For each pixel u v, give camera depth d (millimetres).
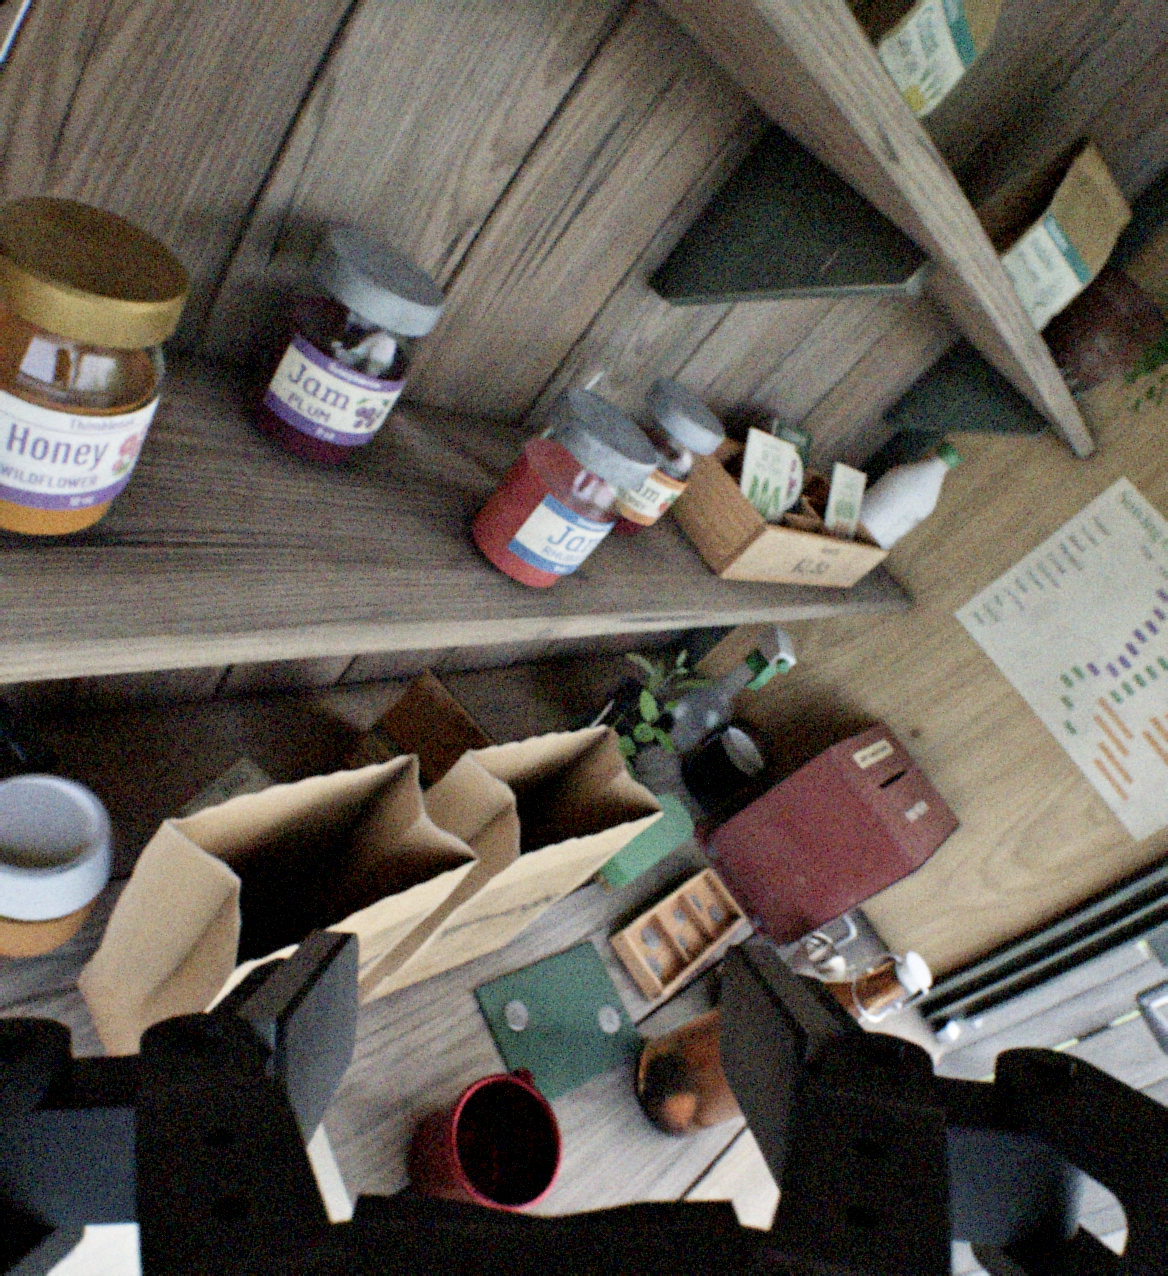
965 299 458
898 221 389
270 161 329
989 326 478
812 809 881
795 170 457
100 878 407
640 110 409
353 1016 120
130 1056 80
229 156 316
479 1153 546
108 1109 69
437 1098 558
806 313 668
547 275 478
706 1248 53
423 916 462
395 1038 569
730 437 782
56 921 398
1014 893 965
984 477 955
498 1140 555
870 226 432
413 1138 519
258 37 280
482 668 921
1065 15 497
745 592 657
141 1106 55
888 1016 973
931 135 549
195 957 371
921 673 1022
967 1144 76
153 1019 401
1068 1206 74
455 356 494
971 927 1001
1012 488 936
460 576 411
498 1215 57
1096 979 1527
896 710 1046
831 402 839
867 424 941
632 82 391
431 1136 497
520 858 454
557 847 482
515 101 367
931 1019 1029
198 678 627
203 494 329
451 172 383
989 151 601
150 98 277
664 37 376
